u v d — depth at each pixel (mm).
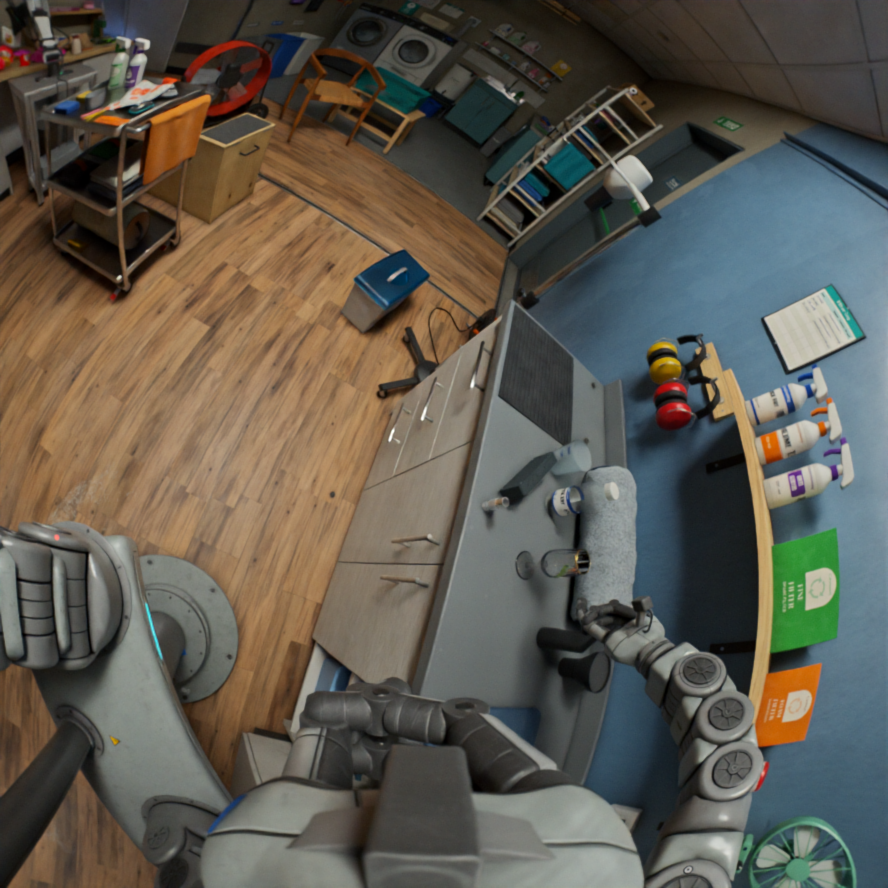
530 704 587
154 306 1112
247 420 1261
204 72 929
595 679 583
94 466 856
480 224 2800
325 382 1510
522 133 2811
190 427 1119
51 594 161
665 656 318
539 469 700
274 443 1303
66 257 818
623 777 461
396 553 858
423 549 760
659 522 771
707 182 1016
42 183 512
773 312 642
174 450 1063
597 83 2532
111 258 896
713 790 117
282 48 1517
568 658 662
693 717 221
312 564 1252
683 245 1068
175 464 1054
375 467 1363
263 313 1415
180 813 176
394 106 1975
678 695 261
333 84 1638
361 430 1548
